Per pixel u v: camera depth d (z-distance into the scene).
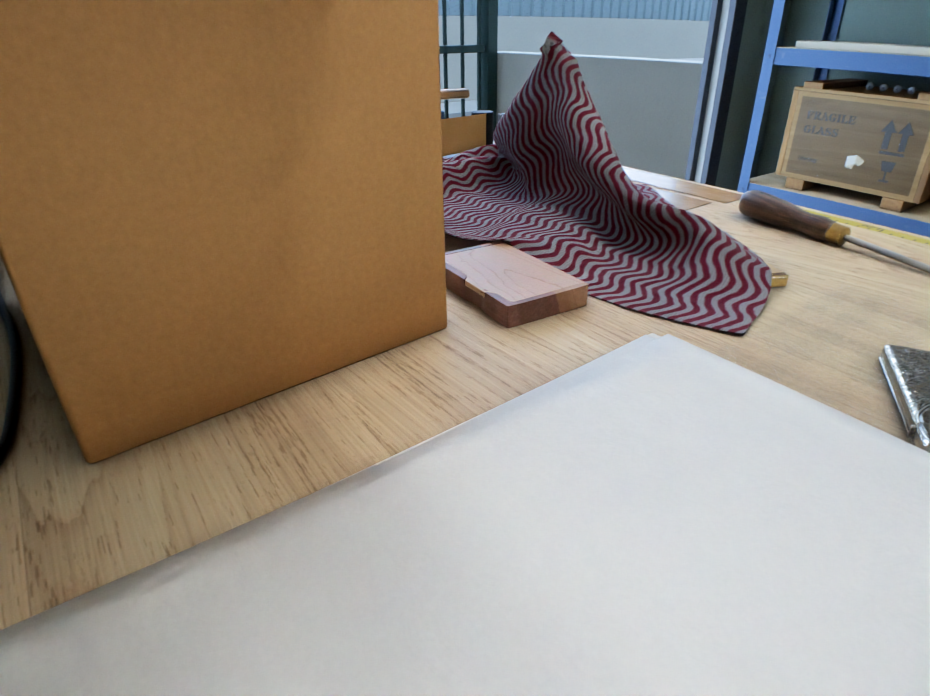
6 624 0.177
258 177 0.246
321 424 0.271
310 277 0.281
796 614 0.166
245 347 0.272
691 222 0.424
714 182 2.160
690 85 2.390
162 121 0.214
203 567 0.183
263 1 0.221
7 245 0.197
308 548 0.190
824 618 0.164
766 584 0.175
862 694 0.144
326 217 0.274
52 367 0.221
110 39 0.194
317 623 0.166
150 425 0.256
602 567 0.183
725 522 0.198
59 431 0.266
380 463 0.227
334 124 0.259
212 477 0.239
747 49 1.966
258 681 0.150
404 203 0.300
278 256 0.266
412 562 0.185
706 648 0.157
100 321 0.226
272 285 0.269
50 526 0.214
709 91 2.032
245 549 0.190
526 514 0.203
